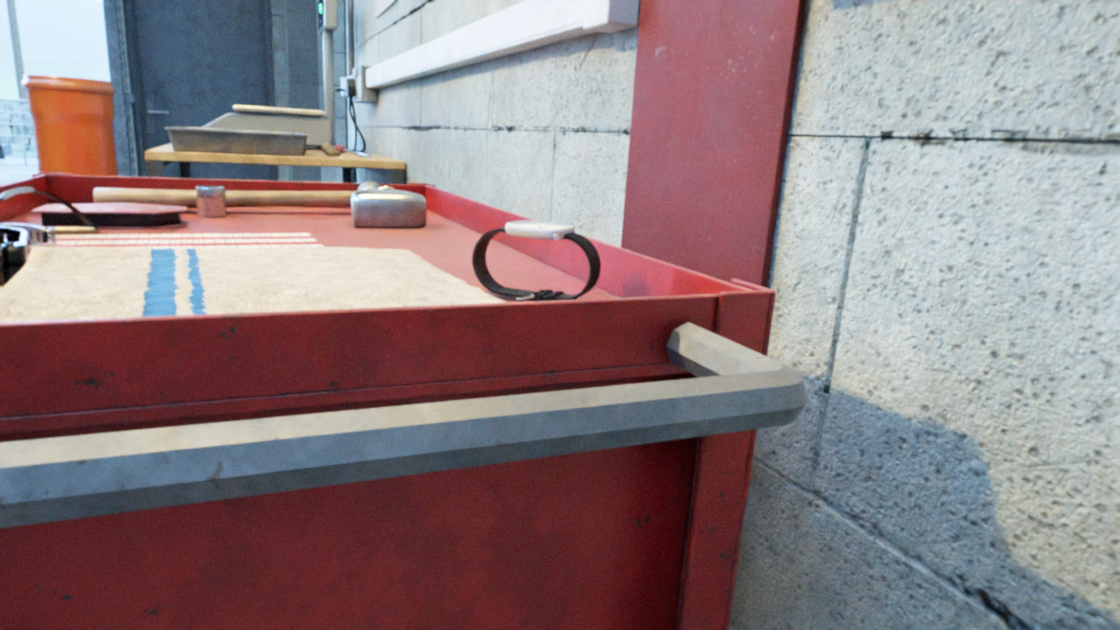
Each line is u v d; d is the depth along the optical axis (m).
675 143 0.571
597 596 0.391
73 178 0.802
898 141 0.387
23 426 0.237
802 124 0.451
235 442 0.184
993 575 0.348
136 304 0.309
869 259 0.409
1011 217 0.332
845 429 0.431
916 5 0.372
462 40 1.013
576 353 0.312
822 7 0.431
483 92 1.034
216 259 0.417
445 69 1.179
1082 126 0.301
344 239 0.656
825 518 0.449
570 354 0.311
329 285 0.363
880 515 0.410
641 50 0.612
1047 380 0.320
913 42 0.374
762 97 0.473
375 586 0.337
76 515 0.173
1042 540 0.325
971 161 0.349
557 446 0.221
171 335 0.247
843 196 0.423
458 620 0.360
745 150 0.492
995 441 0.344
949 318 0.364
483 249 0.458
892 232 0.393
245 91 5.176
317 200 0.830
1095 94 0.296
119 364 0.243
